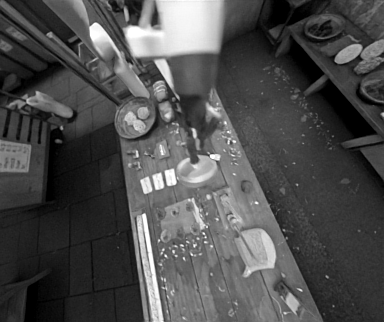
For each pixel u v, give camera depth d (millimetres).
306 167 1018
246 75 1354
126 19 2045
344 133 1010
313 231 912
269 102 1221
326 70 915
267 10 1329
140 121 597
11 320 1128
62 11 243
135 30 92
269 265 379
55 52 402
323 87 1066
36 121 1687
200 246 446
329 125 1049
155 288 440
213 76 134
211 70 125
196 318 402
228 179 479
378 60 760
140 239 473
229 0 1153
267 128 1167
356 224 867
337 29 934
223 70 1439
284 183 1027
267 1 1251
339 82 869
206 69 120
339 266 839
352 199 903
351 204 898
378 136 779
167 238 447
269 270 386
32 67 2359
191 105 170
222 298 398
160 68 358
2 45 1965
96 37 375
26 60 2234
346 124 1022
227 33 1430
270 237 405
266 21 1435
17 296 1172
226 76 1410
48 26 2196
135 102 651
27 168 1447
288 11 1366
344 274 824
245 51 1430
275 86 1245
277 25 1408
